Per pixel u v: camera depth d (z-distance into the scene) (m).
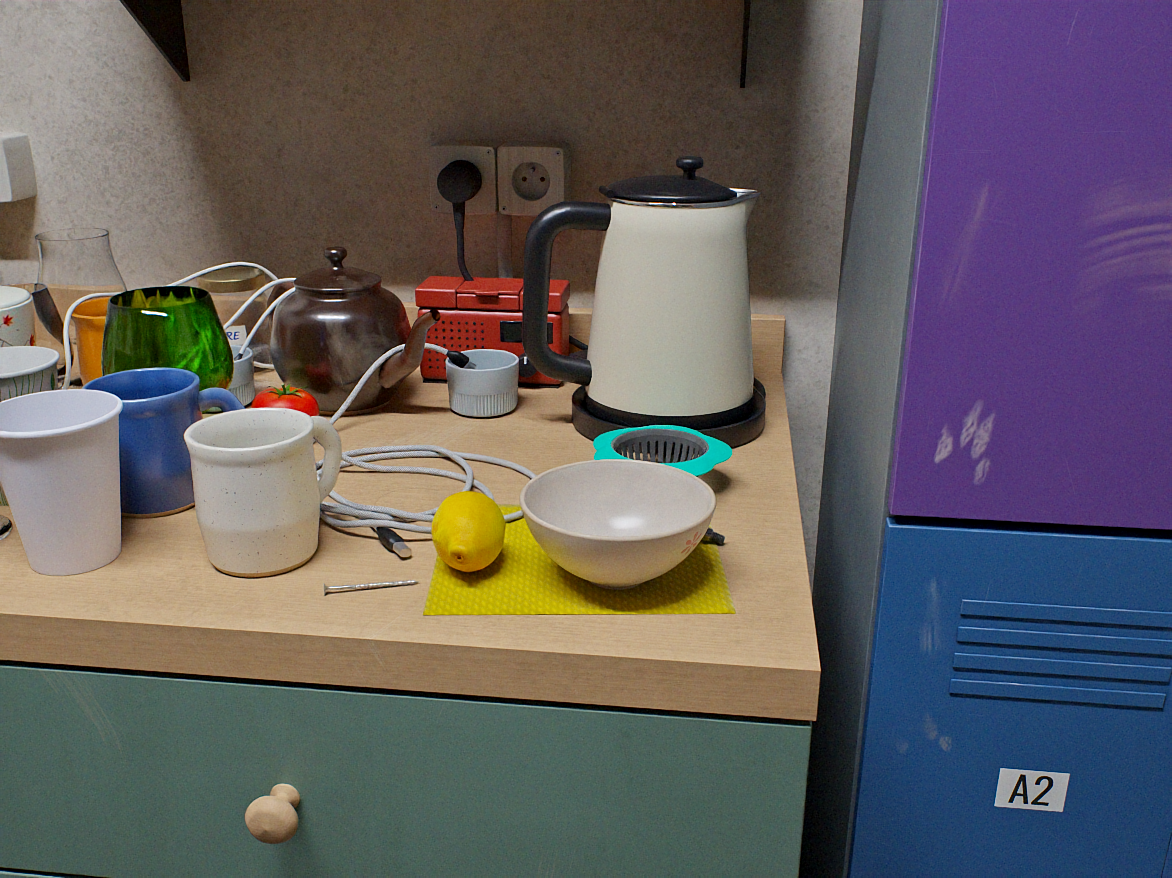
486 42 1.125
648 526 0.782
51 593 0.733
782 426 1.036
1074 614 0.784
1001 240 0.701
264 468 0.725
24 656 0.719
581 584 0.746
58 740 0.742
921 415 0.748
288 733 0.716
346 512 0.829
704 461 0.860
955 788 0.849
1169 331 0.709
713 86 1.113
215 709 0.717
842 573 1.011
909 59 0.768
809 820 1.201
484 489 0.884
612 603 0.722
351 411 1.056
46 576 0.755
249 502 0.728
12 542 0.804
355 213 1.204
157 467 0.825
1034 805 0.844
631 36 1.106
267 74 1.163
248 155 1.196
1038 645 0.796
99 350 1.035
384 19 1.129
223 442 0.780
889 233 0.823
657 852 0.713
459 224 1.123
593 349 0.999
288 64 1.157
